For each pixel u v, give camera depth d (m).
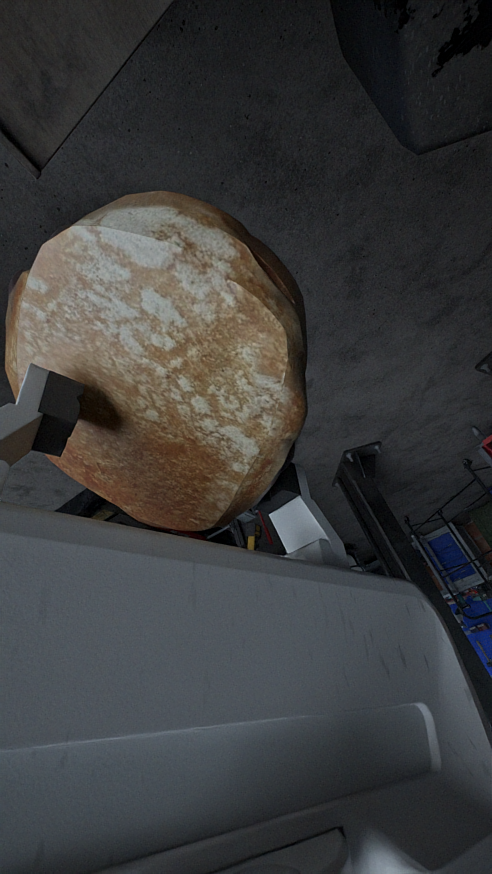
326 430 2.359
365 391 2.128
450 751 0.099
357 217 1.284
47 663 0.057
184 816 0.060
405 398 2.300
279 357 0.089
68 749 0.056
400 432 2.645
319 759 0.079
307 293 1.482
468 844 0.076
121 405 0.107
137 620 0.068
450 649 0.120
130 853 0.054
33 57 0.274
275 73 0.928
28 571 0.062
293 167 1.107
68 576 0.065
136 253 0.086
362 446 2.645
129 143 0.962
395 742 0.094
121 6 0.266
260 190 1.134
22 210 1.017
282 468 0.110
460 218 1.392
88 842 0.052
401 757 0.093
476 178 1.283
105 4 0.263
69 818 0.052
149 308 0.091
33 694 0.054
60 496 2.171
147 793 0.059
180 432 0.106
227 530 3.042
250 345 0.090
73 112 0.303
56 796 0.052
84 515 2.029
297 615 0.092
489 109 0.267
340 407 2.192
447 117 0.272
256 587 0.089
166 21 0.812
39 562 0.063
